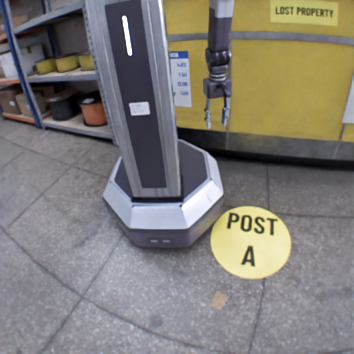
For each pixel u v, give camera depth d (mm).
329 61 638
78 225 813
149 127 491
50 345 308
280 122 852
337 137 742
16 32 1339
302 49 675
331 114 719
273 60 751
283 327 304
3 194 1005
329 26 581
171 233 582
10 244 689
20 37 2052
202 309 444
